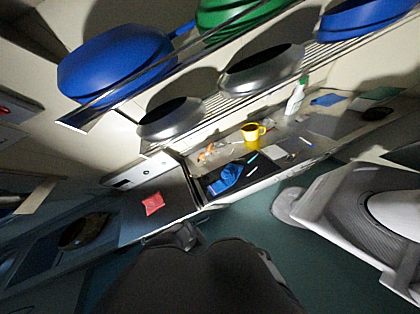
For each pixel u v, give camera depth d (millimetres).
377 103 541
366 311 662
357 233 258
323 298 738
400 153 637
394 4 317
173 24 338
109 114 473
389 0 311
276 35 459
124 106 469
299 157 568
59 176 630
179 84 477
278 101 797
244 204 1280
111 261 1434
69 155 558
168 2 304
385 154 697
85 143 538
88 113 319
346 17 362
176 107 535
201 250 99
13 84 321
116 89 221
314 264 837
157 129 360
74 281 1290
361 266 761
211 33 205
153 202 672
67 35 289
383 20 346
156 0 294
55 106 392
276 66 326
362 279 730
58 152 526
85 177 719
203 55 232
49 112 399
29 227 956
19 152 467
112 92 224
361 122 562
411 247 219
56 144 494
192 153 913
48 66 318
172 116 353
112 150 626
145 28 209
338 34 401
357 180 317
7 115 335
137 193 796
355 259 786
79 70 197
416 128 613
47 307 1079
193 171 780
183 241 70
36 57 299
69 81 210
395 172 299
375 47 543
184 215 560
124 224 664
